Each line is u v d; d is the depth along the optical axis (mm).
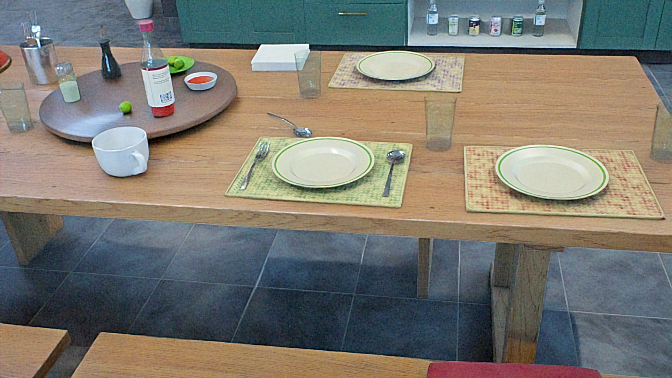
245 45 4181
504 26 4120
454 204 1285
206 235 2534
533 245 1303
